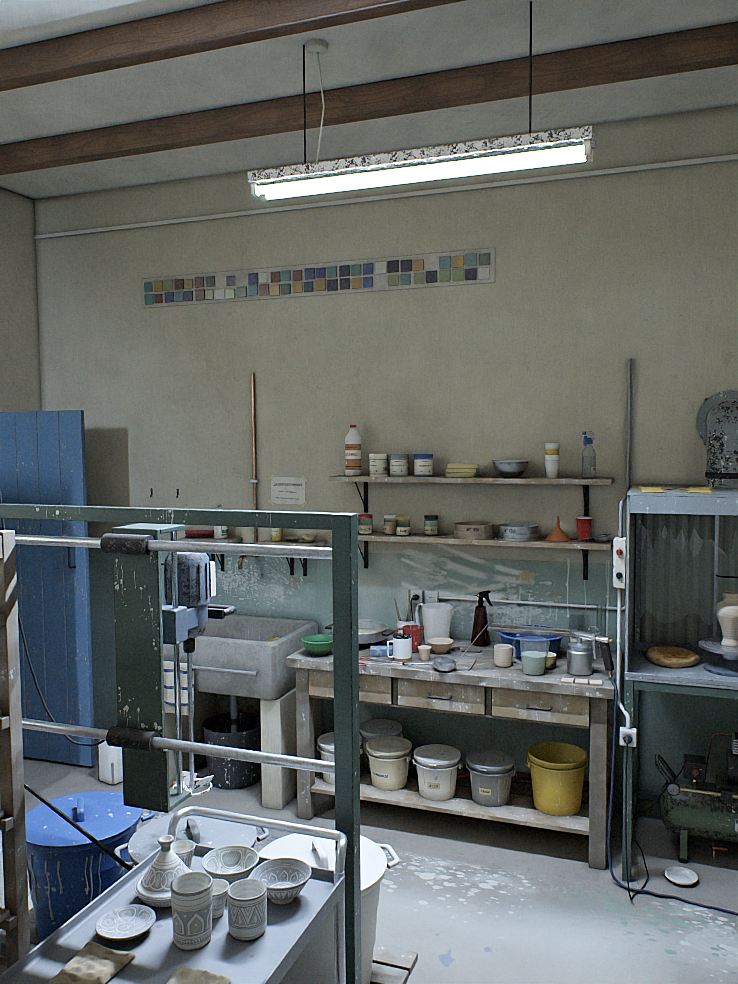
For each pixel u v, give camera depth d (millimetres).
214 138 3661
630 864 3373
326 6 2603
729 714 3797
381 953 2547
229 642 4069
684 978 2781
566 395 3964
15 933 2257
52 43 2974
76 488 4485
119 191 4771
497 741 4191
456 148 2809
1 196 4740
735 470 3522
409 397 4240
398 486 4292
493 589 4147
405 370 4238
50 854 2526
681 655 3558
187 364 4687
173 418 4743
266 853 2441
